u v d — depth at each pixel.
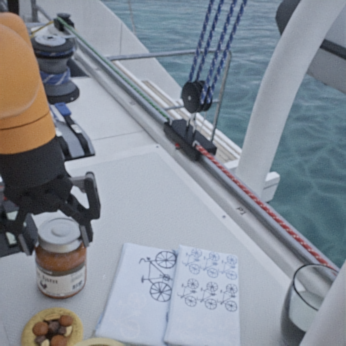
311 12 0.875
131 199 0.770
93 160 0.857
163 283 0.612
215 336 0.540
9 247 0.629
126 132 1.055
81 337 0.519
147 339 0.527
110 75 1.254
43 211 0.496
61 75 1.105
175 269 0.636
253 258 0.690
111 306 0.558
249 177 1.108
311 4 0.875
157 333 0.537
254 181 1.112
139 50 3.822
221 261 0.651
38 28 1.557
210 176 0.895
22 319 0.537
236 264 0.652
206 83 0.853
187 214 0.758
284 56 0.921
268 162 1.084
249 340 0.560
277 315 0.601
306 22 0.883
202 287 0.608
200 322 0.556
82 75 1.342
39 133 0.428
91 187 0.486
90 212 0.504
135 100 1.145
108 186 0.792
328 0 0.862
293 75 0.934
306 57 0.915
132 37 3.708
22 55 0.317
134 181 0.817
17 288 0.574
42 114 0.428
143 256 0.645
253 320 0.588
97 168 0.834
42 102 0.427
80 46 1.419
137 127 1.085
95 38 3.542
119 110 1.148
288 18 1.727
